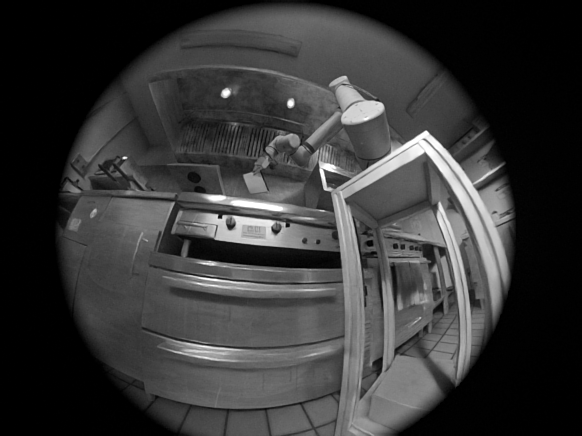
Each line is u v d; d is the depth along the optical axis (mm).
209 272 344
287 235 531
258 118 1271
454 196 134
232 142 1308
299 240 536
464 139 689
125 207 348
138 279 276
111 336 154
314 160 1556
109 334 152
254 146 1376
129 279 262
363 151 384
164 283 267
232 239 466
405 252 739
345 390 180
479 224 84
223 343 278
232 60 633
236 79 805
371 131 293
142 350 180
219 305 320
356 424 112
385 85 727
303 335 342
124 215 336
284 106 1135
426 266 732
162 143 1366
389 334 367
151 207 392
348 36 383
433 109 706
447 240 279
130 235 312
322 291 382
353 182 356
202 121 1143
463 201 110
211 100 971
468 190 101
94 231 242
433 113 750
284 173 1640
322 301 402
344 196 378
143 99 669
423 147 175
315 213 563
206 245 534
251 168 1551
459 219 1024
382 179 282
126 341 176
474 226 92
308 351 316
